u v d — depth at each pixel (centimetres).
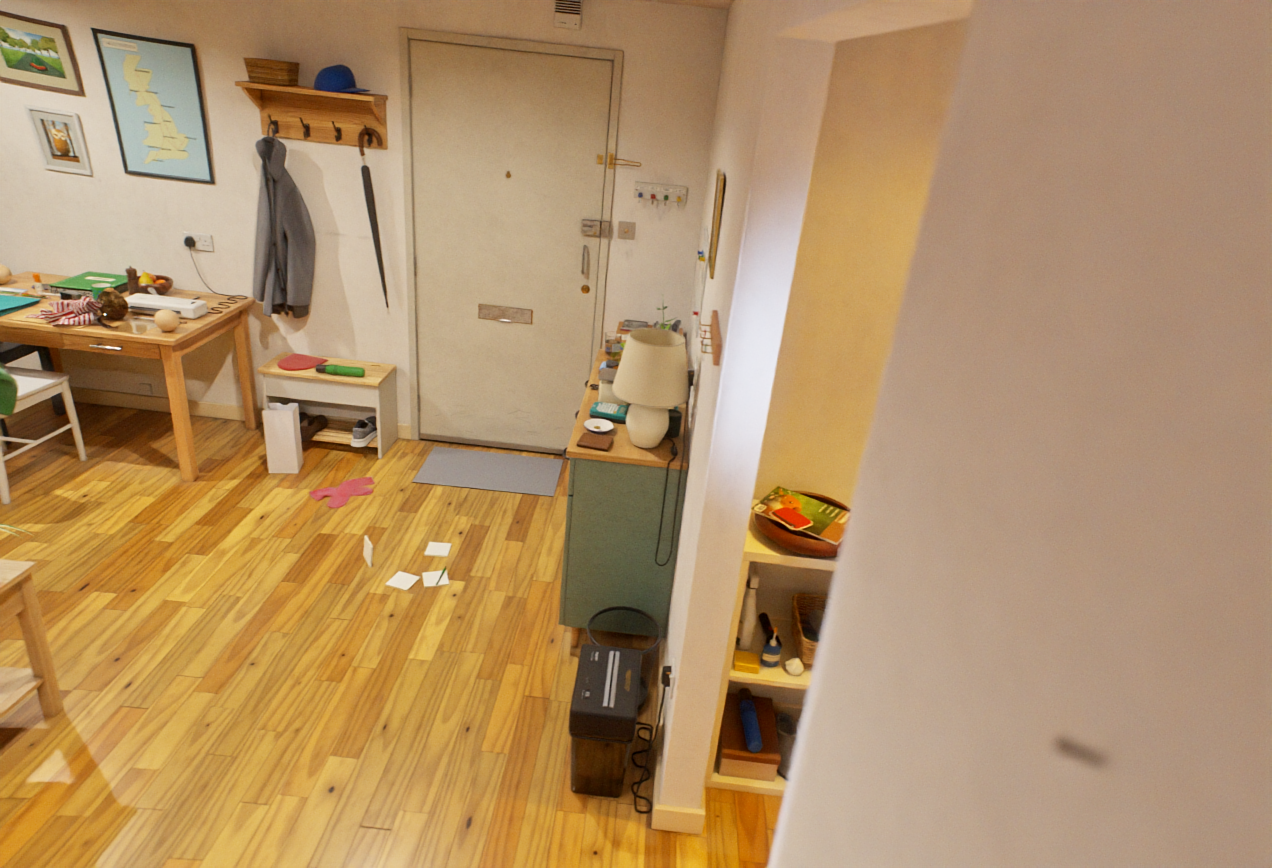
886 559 50.3
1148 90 28.1
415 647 302.9
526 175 397.6
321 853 224.2
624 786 254.0
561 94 381.6
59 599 310.1
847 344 227.3
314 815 234.7
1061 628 29.5
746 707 265.1
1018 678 32.3
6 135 407.0
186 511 372.4
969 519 38.6
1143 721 24.6
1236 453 22.0
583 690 241.8
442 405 451.7
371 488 406.6
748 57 211.1
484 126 389.6
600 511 281.5
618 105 380.6
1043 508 31.7
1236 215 23.2
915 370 48.7
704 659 215.6
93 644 289.8
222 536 357.0
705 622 210.6
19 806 232.7
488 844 231.3
